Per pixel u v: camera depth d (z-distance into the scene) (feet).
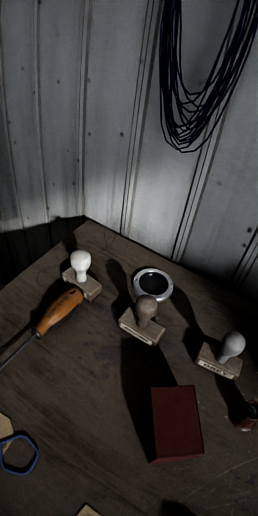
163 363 1.143
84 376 1.050
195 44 1.041
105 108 1.440
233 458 0.858
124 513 0.686
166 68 1.026
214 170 1.318
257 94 1.032
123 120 1.425
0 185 2.445
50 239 2.431
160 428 0.796
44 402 0.941
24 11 1.329
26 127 1.842
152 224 1.713
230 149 1.221
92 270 1.490
